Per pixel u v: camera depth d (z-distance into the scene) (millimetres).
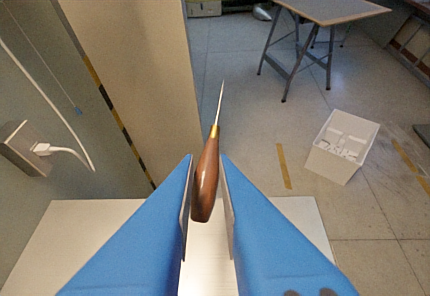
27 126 468
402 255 1251
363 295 1137
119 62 754
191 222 248
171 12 635
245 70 2682
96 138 783
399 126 1925
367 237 1326
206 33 3492
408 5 2579
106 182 840
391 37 2745
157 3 618
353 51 2861
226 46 3147
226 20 3824
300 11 1611
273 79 2519
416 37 2549
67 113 644
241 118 2100
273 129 1980
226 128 2019
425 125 1848
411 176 1588
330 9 1604
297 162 1723
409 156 1707
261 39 3243
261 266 59
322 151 1475
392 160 1690
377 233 1338
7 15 474
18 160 468
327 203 1483
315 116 2066
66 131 639
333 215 1426
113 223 252
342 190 1542
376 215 1412
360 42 3020
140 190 1159
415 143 1789
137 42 702
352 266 1227
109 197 859
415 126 1850
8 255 464
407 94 2215
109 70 777
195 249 228
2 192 454
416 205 1443
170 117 945
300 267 59
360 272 1206
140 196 1157
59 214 263
